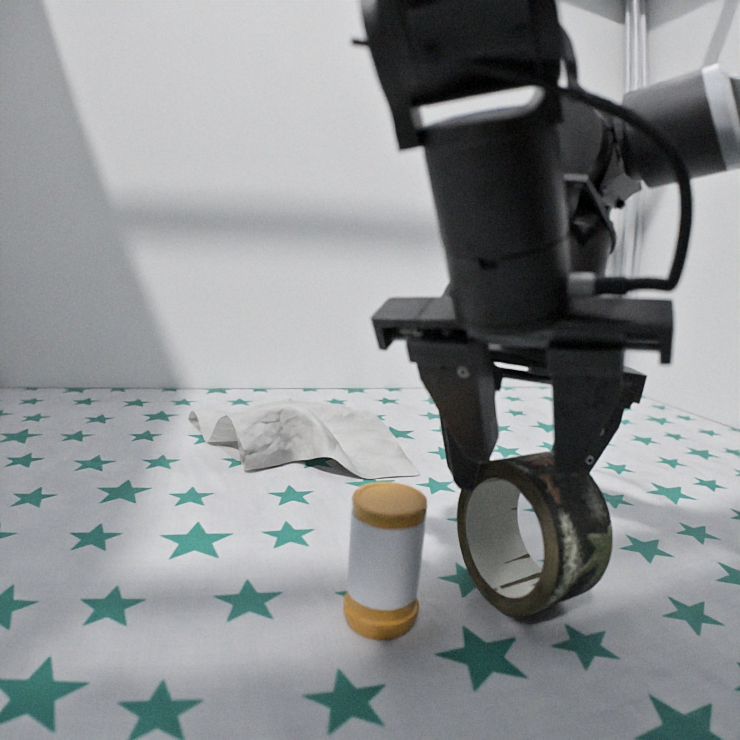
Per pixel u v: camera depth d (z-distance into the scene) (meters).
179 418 0.673
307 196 0.825
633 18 0.867
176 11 0.706
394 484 0.296
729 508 0.446
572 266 0.268
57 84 0.685
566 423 0.237
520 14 0.137
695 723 0.198
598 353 0.202
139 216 0.765
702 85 0.200
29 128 0.689
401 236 0.879
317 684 0.236
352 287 0.876
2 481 0.425
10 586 0.279
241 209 0.803
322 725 0.210
